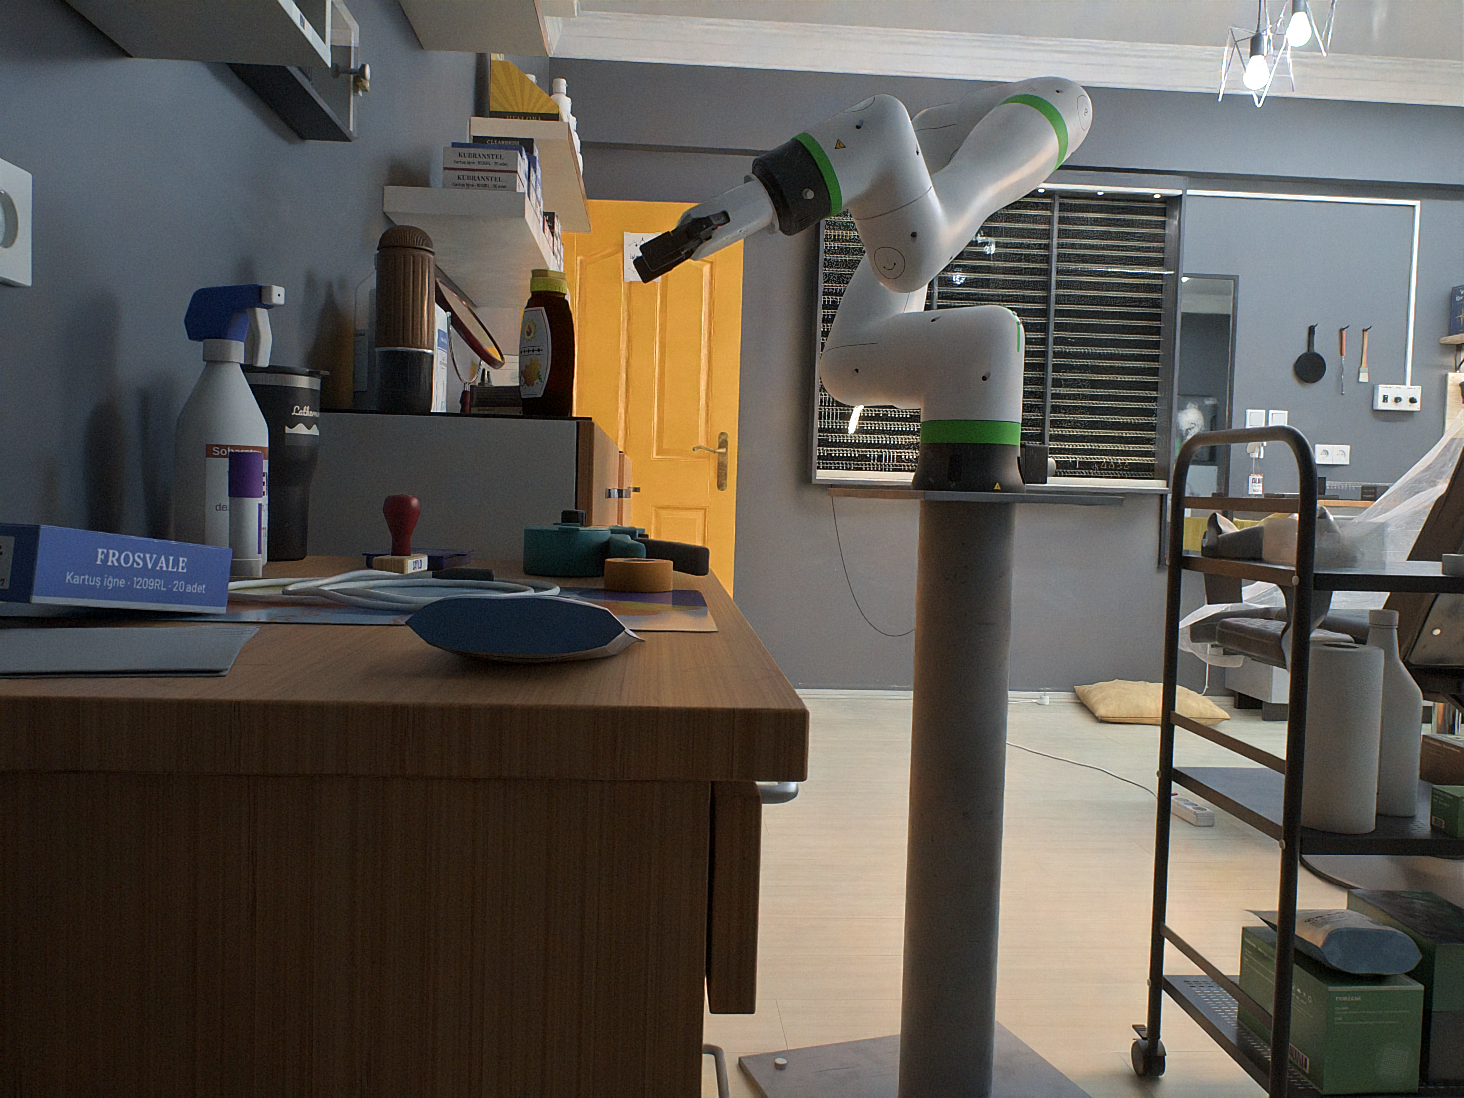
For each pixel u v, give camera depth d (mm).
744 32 4695
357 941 438
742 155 4898
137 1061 435
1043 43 4760
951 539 1576
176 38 969
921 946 1615
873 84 4827
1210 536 1745
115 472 1012
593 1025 446
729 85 4788
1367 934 1452
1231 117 4934
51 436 903
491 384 2709
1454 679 2508
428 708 430
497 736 432
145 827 431
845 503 4995
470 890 440
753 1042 1881
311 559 1137
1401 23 4501
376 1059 441
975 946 1597
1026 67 4832
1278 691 4737
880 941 2320
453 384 2693
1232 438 1582
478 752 432
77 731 422
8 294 838
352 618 667
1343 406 5122
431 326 1440
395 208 1963
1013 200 1629
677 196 4888
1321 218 5077
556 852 442
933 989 1604
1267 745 4305
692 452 4827
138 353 1051
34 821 428
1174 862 2881
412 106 2173
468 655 491
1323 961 1466
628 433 4814
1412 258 5102
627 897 444
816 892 2591
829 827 3093
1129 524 5082
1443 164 5004
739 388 4942
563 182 3254
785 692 473
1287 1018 1431
